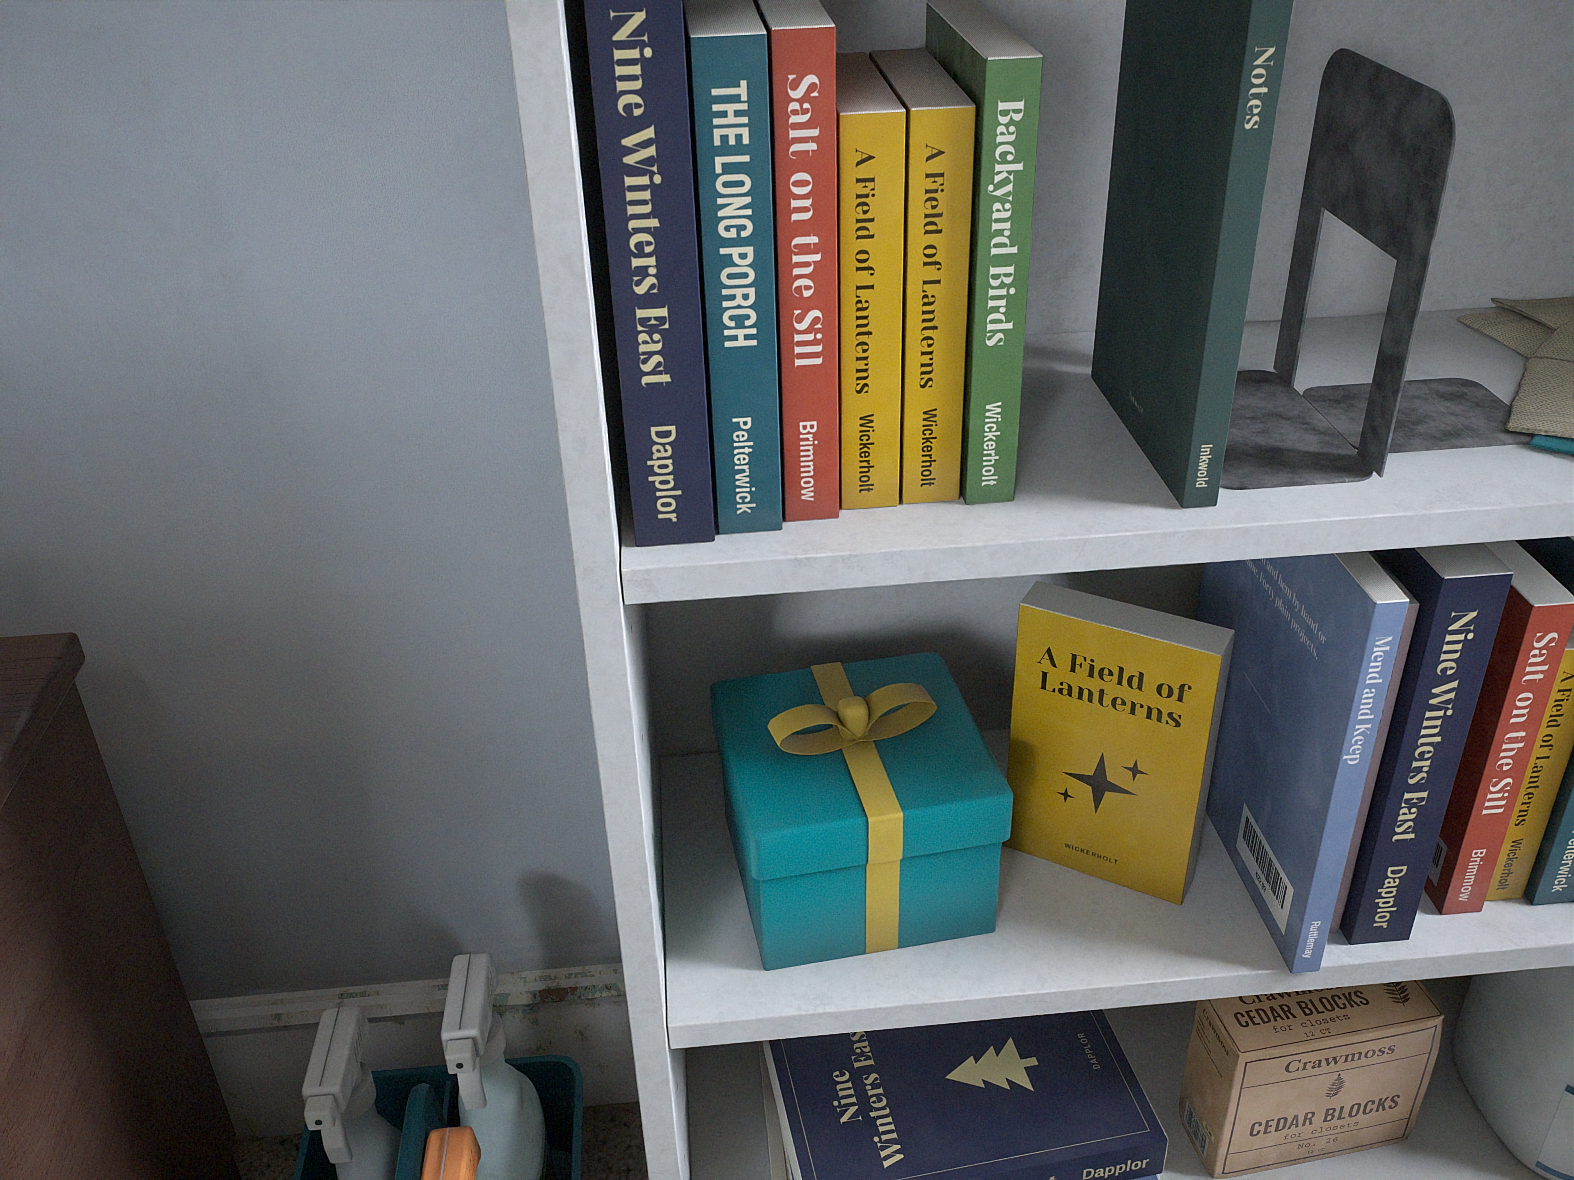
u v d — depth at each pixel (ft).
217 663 2.971
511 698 3.087
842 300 1.895
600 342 1.888
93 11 2.304
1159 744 2.474
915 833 2.398
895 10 2.299
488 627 2.987
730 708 2.637
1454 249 2.607
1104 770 2.561
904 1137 2.990
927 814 2.381
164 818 3.170
